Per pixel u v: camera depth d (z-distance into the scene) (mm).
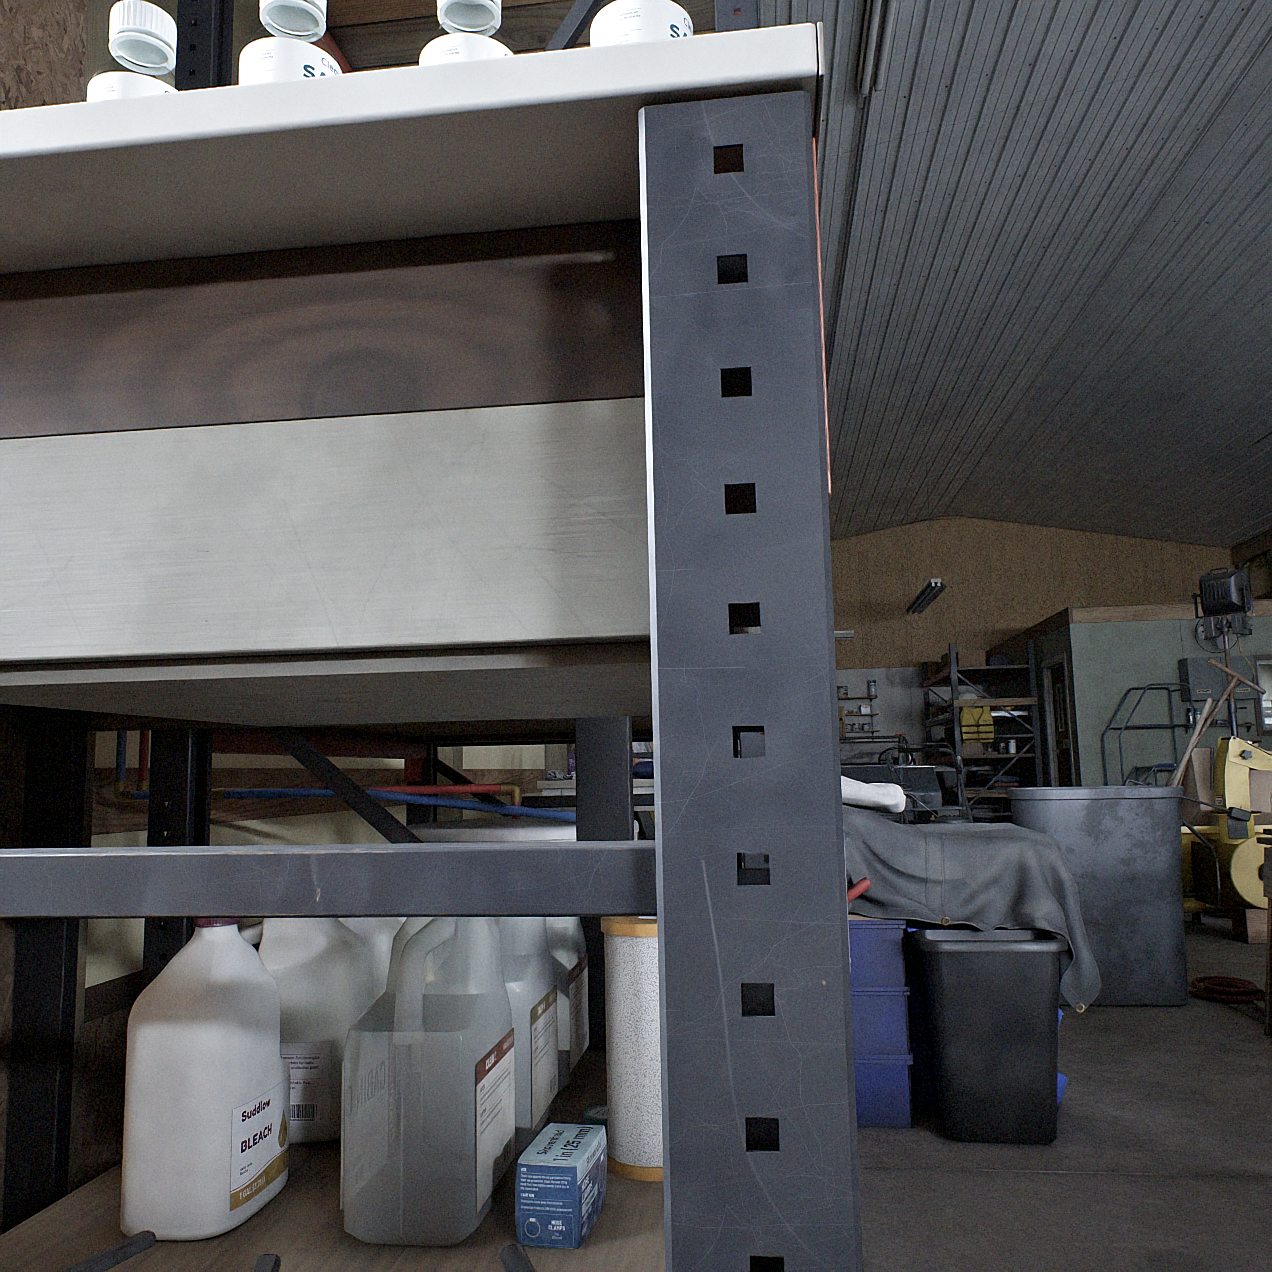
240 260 601
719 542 441
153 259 608
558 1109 1288
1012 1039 2326
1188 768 5141
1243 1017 3410
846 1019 412
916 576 17401
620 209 565
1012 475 14894
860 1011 2476
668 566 443
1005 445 13661
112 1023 2256
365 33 2607
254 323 595
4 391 610
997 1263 1762
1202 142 7055
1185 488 14221
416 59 2705
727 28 1865
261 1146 1002
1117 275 8981
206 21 2005
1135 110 6541
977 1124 2325
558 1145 964
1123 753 12090
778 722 429
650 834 6263
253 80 543
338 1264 889
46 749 1736
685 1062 418
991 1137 2320
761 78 461
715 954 421
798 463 441
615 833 1599
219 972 997
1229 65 6265
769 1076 413
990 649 16689
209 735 1894
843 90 5759
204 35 2002
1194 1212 1945
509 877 457
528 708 914
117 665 599
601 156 516
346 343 586
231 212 559
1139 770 12045
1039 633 13697
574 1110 1283
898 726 17144
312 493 578
